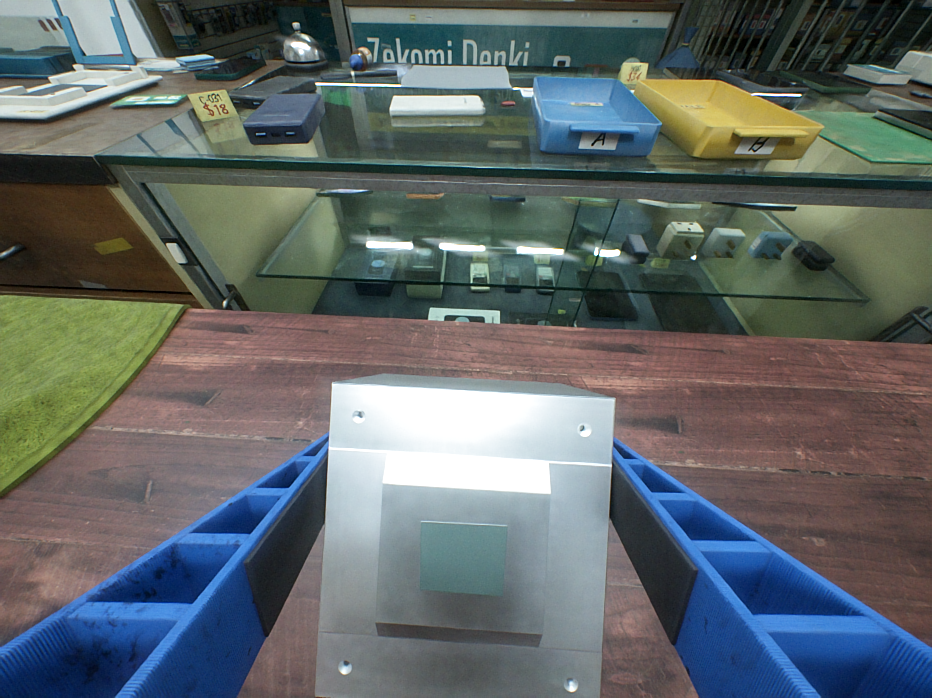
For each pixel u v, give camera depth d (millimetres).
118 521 207
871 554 198
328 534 98
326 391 271
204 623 55
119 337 303
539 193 369
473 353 300
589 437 97
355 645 98
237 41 3402
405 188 373
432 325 323
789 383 281
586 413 97
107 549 197
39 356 288
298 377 280
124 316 320
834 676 54
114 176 382
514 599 93
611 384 278
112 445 240
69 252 469
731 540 73
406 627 94
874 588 187
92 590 58
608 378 282
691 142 366
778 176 338
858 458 238
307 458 99
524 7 2222
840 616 53
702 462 235
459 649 97
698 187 354
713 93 493
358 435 98
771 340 313
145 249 458
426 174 356
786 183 343
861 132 423
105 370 278
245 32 3492
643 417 258
